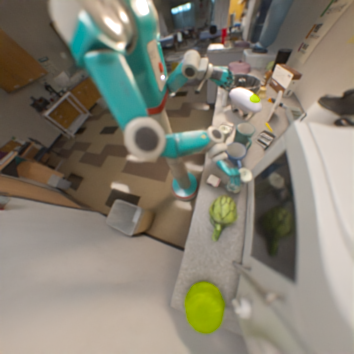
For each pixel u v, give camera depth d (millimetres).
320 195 106
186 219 1208
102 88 143
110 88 147
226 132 383
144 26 174
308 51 460
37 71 1999
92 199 1612
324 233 88
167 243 1086
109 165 1885
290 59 606
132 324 210
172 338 199
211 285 253
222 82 309
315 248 91
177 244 1106
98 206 1527
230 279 270
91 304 223
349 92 205
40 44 2083
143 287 371
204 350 188
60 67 2513
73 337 157
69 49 2542
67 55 2564
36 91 2209
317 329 76
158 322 236
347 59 317
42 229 446
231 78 309
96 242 593
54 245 385
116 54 136
